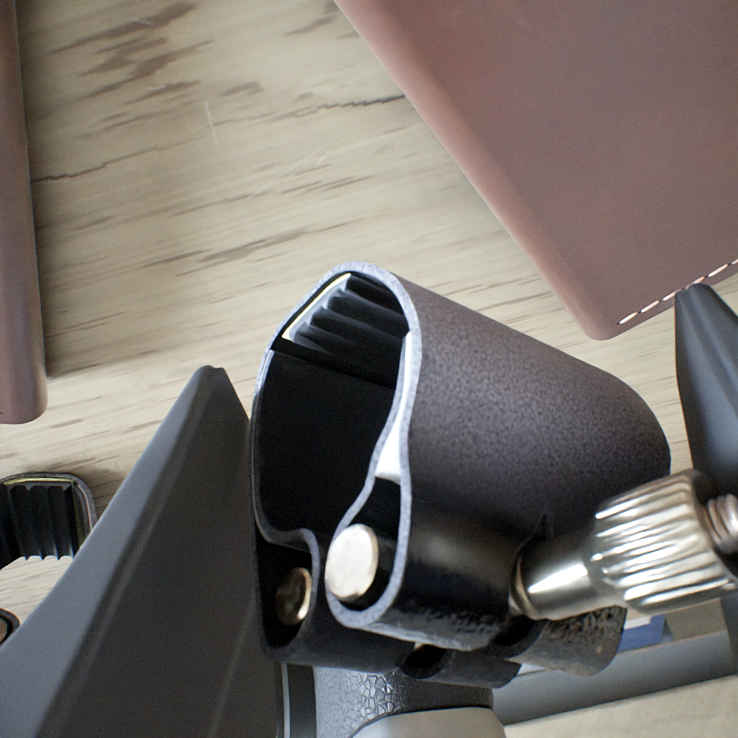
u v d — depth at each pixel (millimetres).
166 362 135
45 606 58
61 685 52
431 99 92
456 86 91
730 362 59
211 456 74
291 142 105
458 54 88
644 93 95
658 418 174
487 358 64
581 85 93
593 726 295
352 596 55
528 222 109
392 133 106
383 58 89
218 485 75
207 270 120
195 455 71
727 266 122
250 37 93
